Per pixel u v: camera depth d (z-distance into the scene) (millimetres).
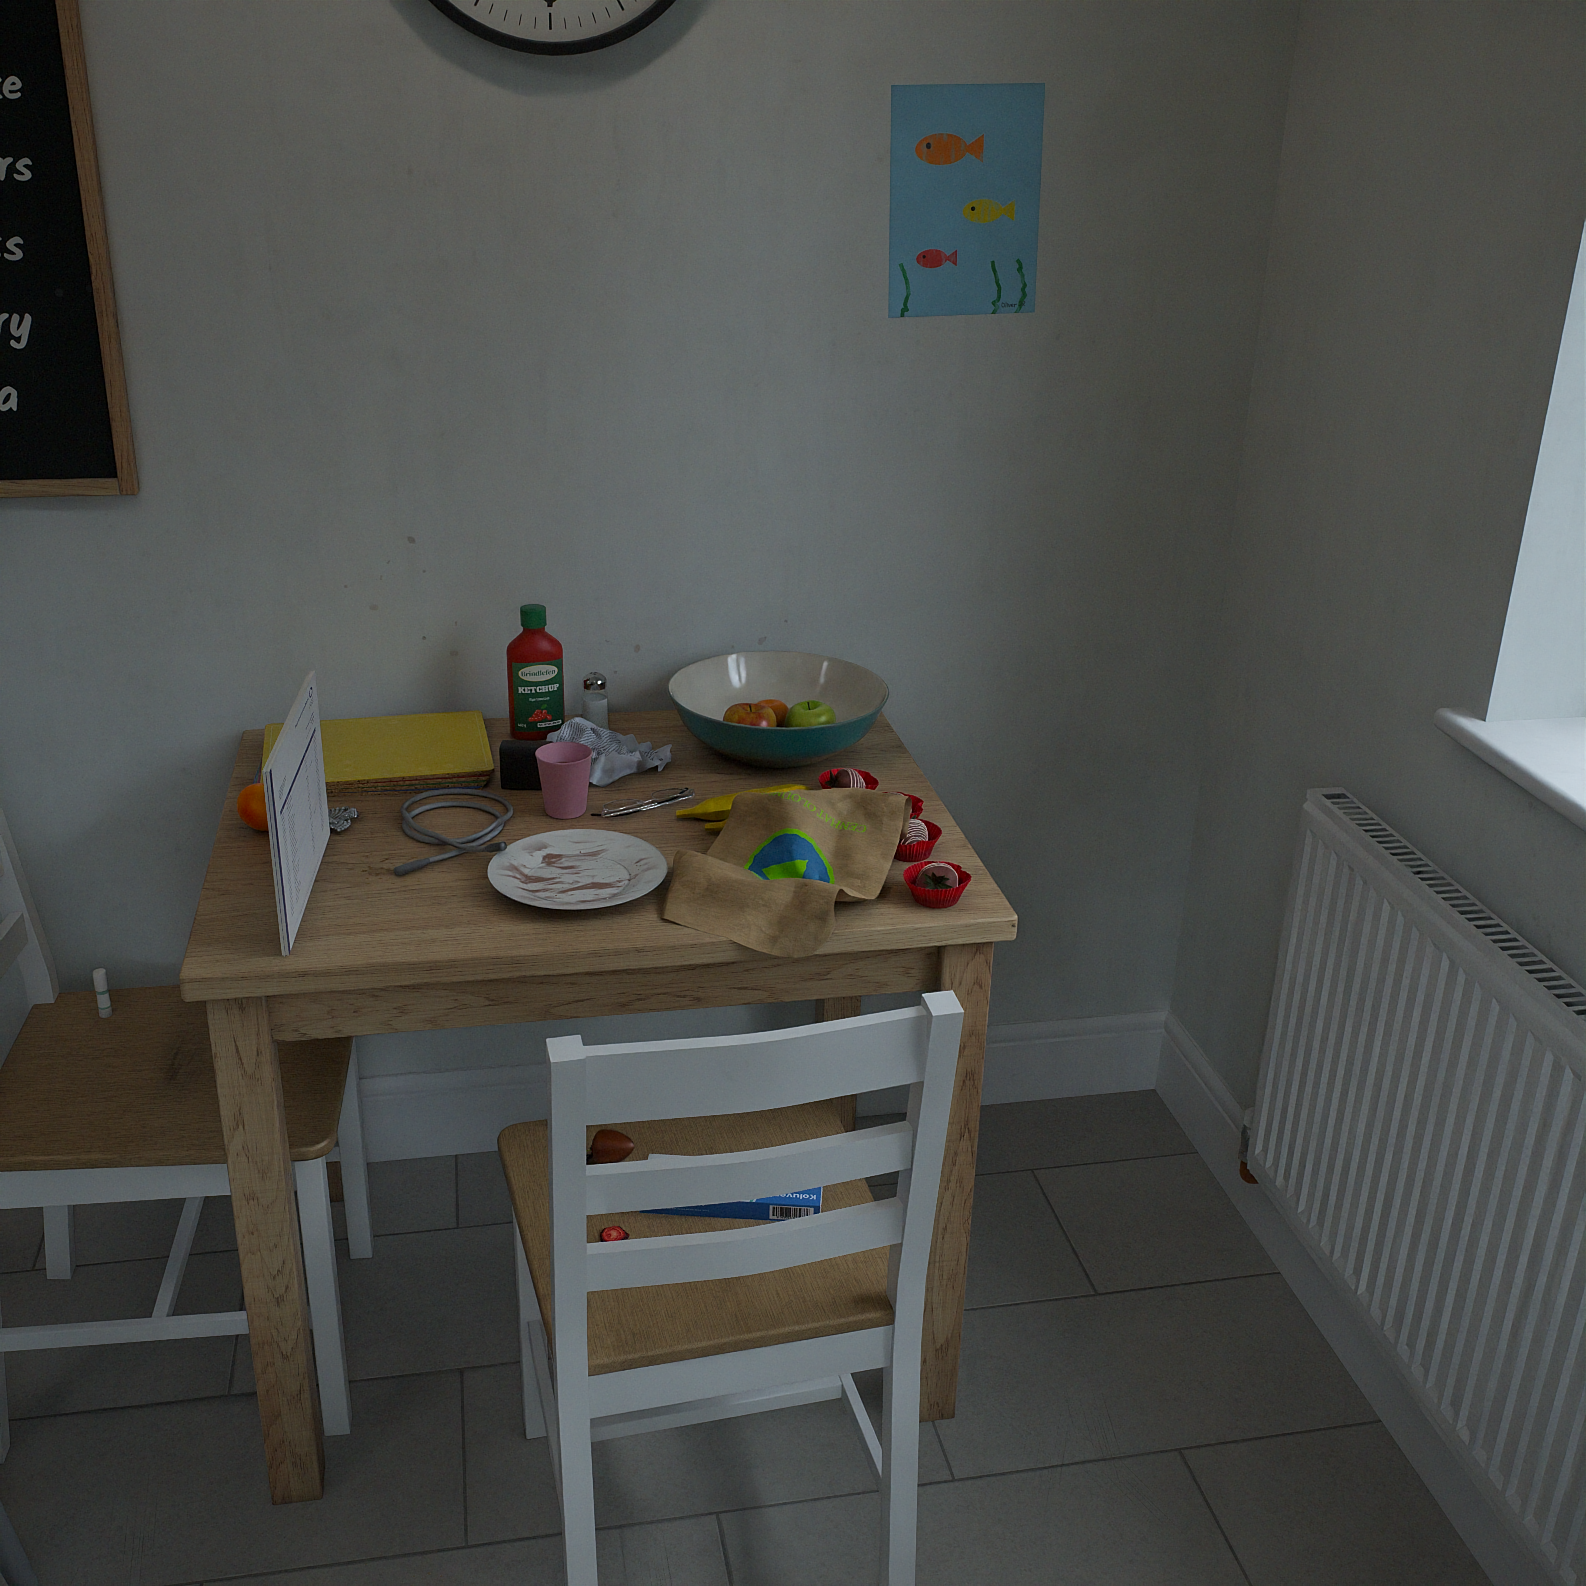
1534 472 1843
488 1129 2714
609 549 2394
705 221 2243
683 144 2200
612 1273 1622
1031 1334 2379
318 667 2378
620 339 2282
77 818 2396
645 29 2136
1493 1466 1881
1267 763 2500
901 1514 1831
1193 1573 2011
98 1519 2038
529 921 1875
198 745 2389
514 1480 2113
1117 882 2782
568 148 2174
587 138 2174
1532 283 1828
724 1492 2105
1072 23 2234
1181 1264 2525
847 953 1936
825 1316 1738
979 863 2038
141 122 2067
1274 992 2337
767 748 2200
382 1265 2474
